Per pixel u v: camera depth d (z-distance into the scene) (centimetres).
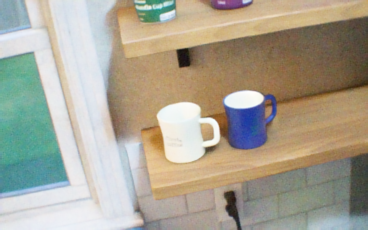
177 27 83.5
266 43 111.4
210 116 115.4
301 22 83.9
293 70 115.3
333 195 131.4
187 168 97.0
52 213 127.5
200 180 93.6
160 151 104.3
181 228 127.2
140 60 108.2
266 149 99.1
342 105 111.1
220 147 102.4
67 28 101.2
